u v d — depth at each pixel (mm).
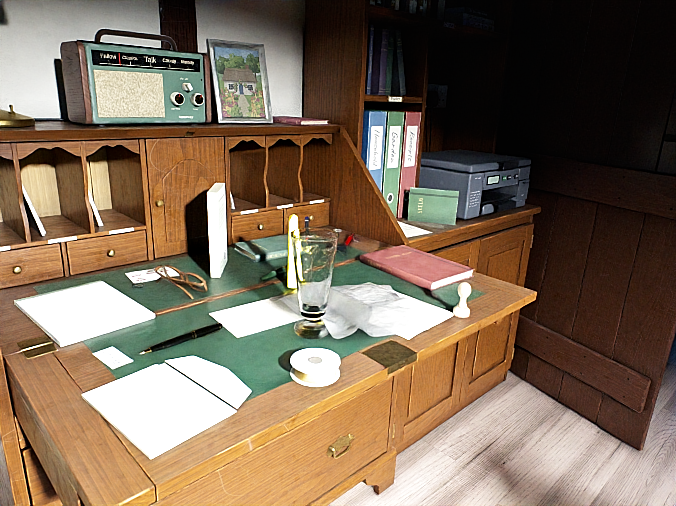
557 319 1968
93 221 1027
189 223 1175
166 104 1101
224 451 553
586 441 1793
